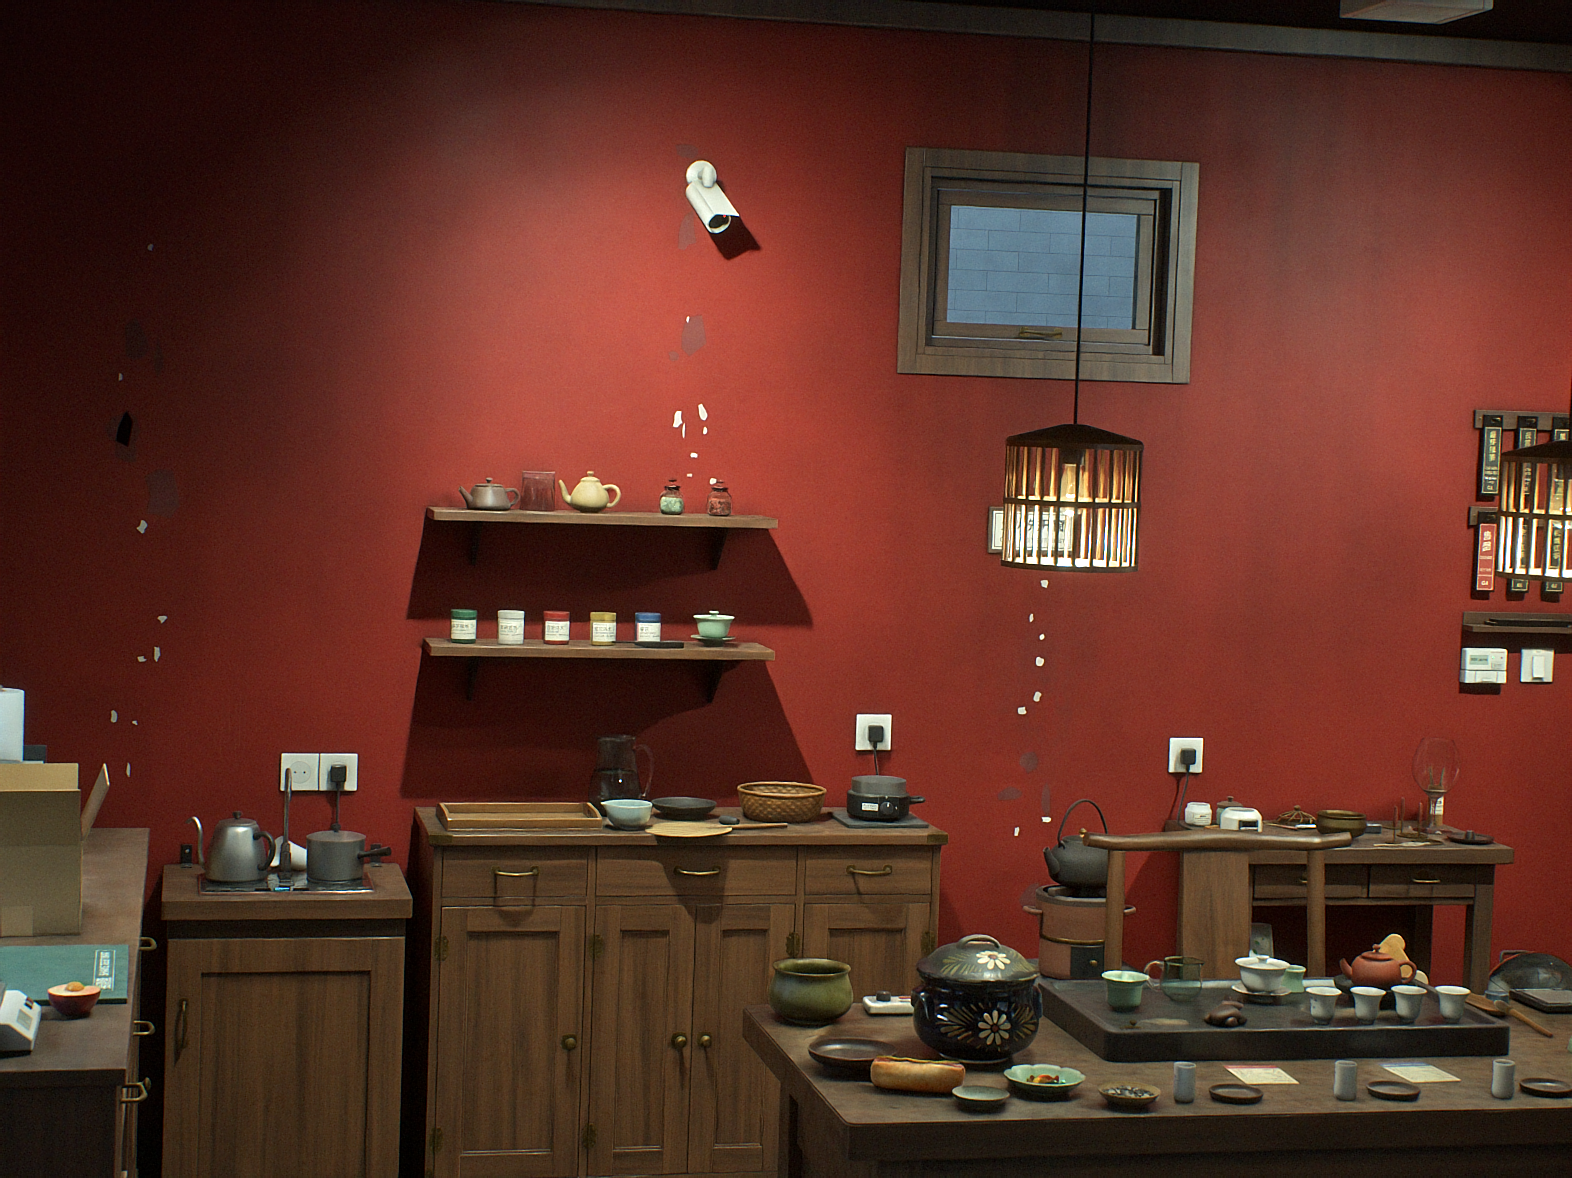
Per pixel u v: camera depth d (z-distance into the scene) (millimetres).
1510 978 6638
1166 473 6498
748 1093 5989
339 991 5723
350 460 6068
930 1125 4081
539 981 5866
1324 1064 4541
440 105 6054
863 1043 4450
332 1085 5735
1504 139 6626
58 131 5879
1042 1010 4487
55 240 5894
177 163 5938
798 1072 4374
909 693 6397
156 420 5969
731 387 6248
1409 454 6633
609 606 6223
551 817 6031
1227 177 6476
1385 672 6662
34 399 5909
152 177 5929
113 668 5988
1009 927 6495
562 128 6118
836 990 4682
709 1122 5967
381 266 6052
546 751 6215
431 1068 5821
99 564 5965
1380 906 6705
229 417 6003
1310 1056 4575
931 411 6357
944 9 6246
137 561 5982
